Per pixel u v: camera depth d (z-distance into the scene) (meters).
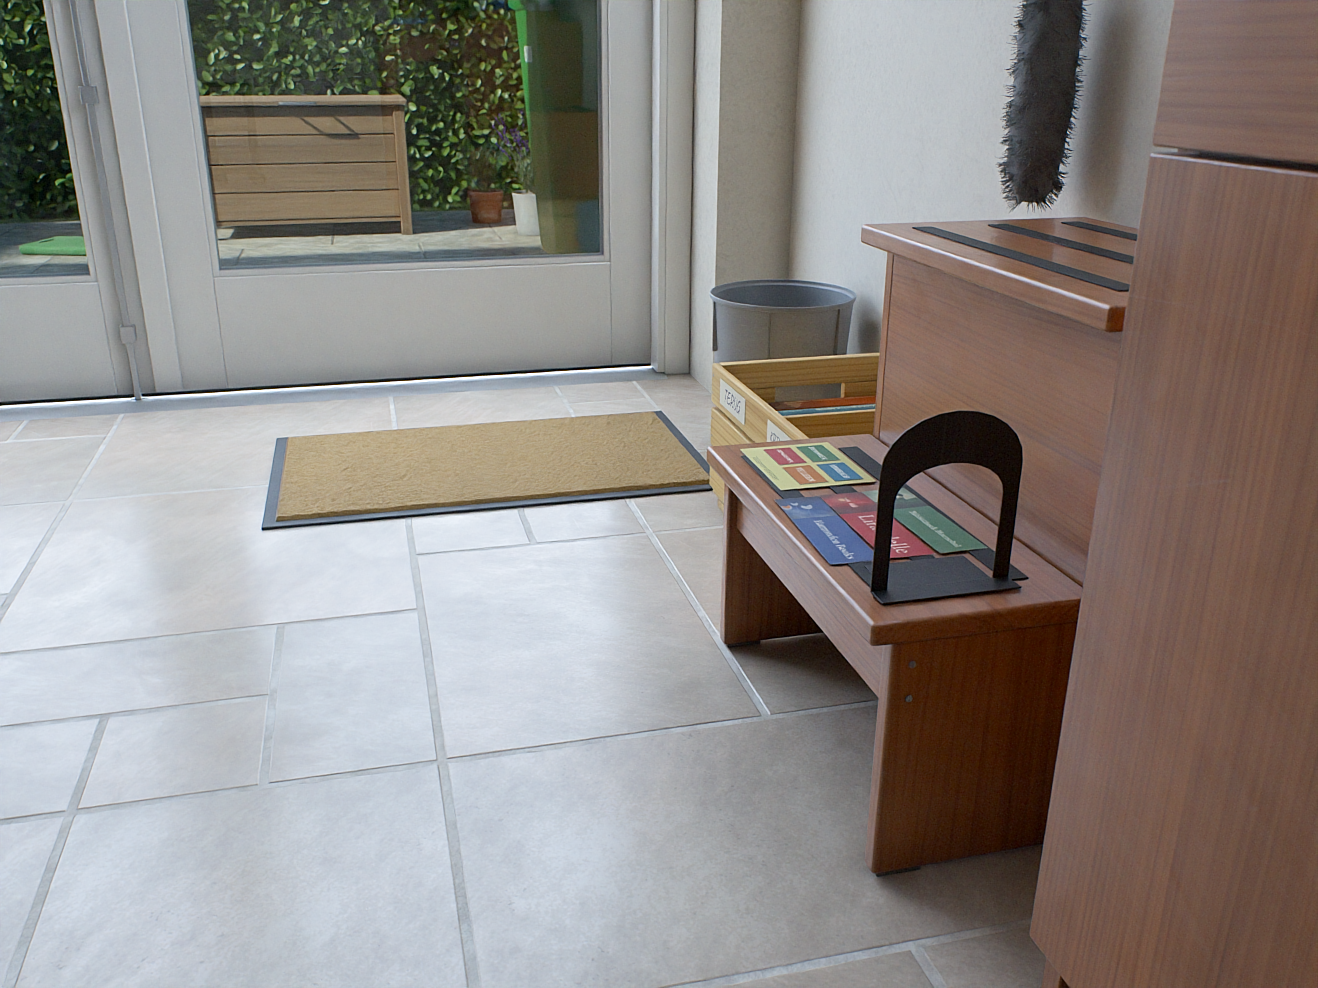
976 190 1.529
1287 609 0.530
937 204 1.635
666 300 2.359
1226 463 0.560
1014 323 0.975
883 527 0.874
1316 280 0.498
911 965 0.852
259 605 1.403
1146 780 0.642
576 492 1.744
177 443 1.983
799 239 2.158
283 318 2.243
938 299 1.101
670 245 2.320
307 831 0.996
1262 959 0.565
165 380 2.215
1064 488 0.924
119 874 0.943
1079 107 1.299
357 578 1.476
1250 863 0.568
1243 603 0.557
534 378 2.370
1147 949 0.654
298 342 2.266
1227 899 0.586
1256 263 0.531
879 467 1.164
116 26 1.989
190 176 2.113
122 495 1.750
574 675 1.247
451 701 1.196
